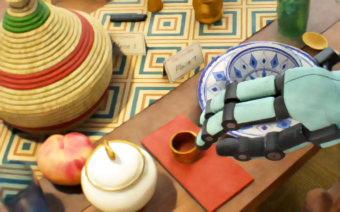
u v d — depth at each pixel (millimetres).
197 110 923
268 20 1100
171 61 960
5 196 741
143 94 954
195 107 928
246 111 560
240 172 808
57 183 776
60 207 773
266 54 957
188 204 775
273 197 1100
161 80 980
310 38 1044
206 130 593
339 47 1029
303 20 1034
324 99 532
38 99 807
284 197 1098
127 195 698
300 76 543
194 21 1109
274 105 550
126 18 1110
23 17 810
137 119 911
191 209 768
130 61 1023
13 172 745
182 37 1071
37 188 718
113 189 694
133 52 1034
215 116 589
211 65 977
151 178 726
